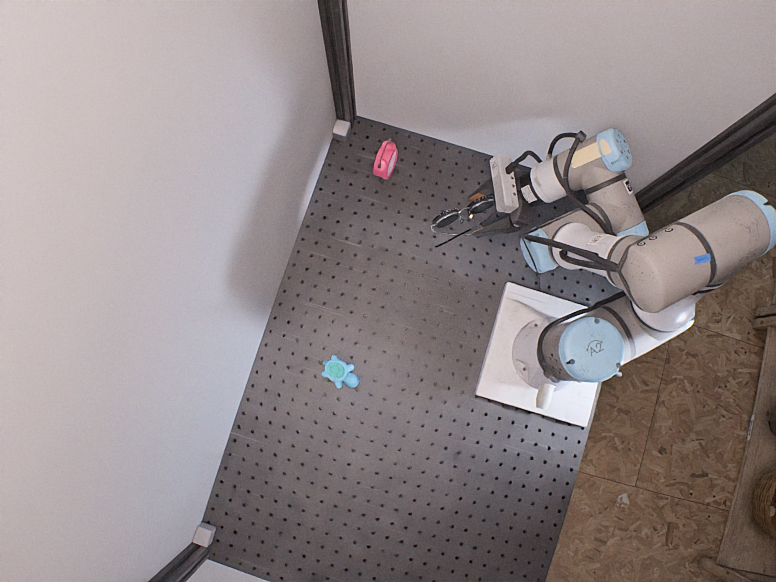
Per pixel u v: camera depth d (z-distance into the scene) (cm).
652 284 47.1
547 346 74.1
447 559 82.9
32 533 34.4
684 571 153.6
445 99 80.9
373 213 92.8
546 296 88.8
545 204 93.2
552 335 73.7
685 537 155.6
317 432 86.4
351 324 89.5
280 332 89.2
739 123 60.0
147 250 41.2
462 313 89.8
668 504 157.5
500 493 84.8
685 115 64.1
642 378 164.4
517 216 78.9
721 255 47.0
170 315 49.4
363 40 72.0
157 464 56.8
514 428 86.6
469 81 74.0
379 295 90.3
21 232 26.3
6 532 31.1
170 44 34.7
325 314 89.7
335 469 85.4
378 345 88.9
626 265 49.6
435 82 77.0
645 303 49.2
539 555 83.0
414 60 73.1
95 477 42.6
